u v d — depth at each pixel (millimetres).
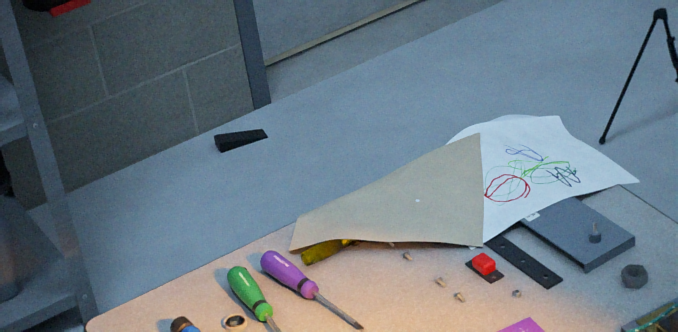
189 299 2149
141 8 3622
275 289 2143
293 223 2264
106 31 3597
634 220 2169
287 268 2130
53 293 3253
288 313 2097
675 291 2034
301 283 2109
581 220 2156
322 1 4094
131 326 2117
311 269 2170
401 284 2118
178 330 2058
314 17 4102
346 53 4100
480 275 2109
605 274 2080
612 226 2136
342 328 2058
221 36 3779
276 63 4103
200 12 3716
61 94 3604
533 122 2383
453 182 2253
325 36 4151
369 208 2255
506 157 2276
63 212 3139
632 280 2043
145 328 2109
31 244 3407
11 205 3543
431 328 2035
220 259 2215
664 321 1921
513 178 2243
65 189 3724
